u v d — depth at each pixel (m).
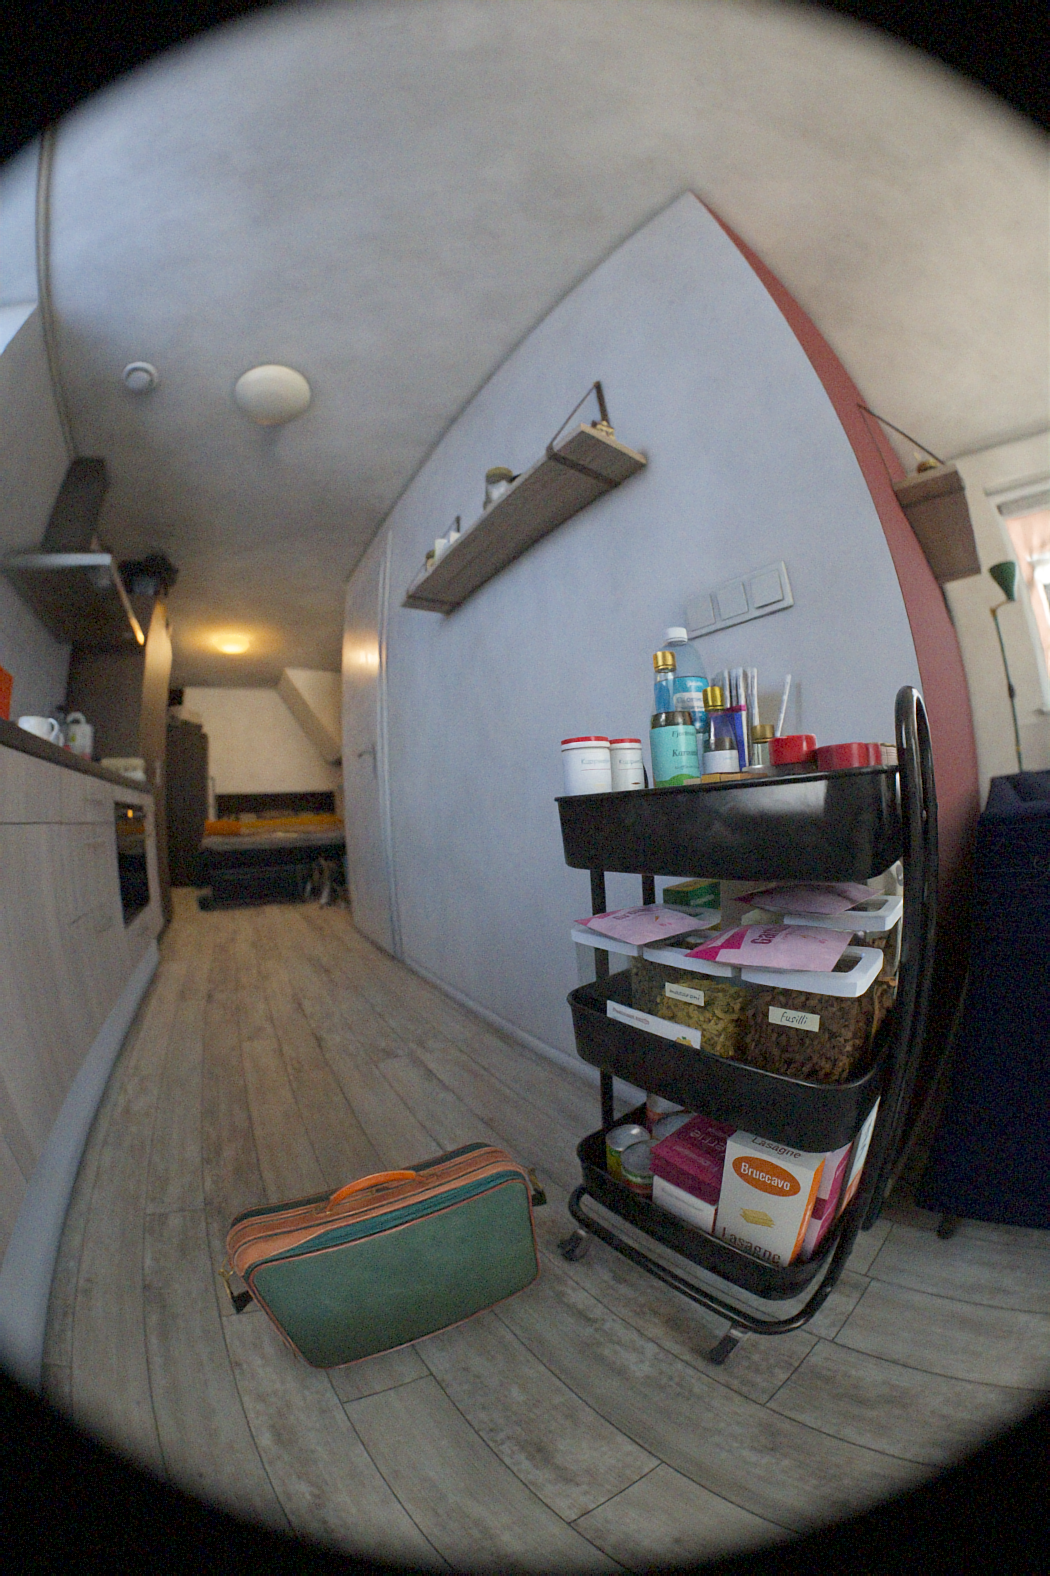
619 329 0.933
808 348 0.624
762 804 0.366
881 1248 0.348
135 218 0.359
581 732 1.110
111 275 0.501
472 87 0.309
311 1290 0.267
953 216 0.387
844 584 0.604
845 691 0.619
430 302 1.085
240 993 1.601
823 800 0.322
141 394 1.056
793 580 0.675
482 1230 0.407
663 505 0.884
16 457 0.721
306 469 1.873
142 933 1.432
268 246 0.688
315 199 0.578
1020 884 0.328
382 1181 0.391
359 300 1.014
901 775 0.336
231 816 4.992
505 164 0.580
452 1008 1.603
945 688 0.780
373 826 2.383
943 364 1.054
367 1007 1.588
